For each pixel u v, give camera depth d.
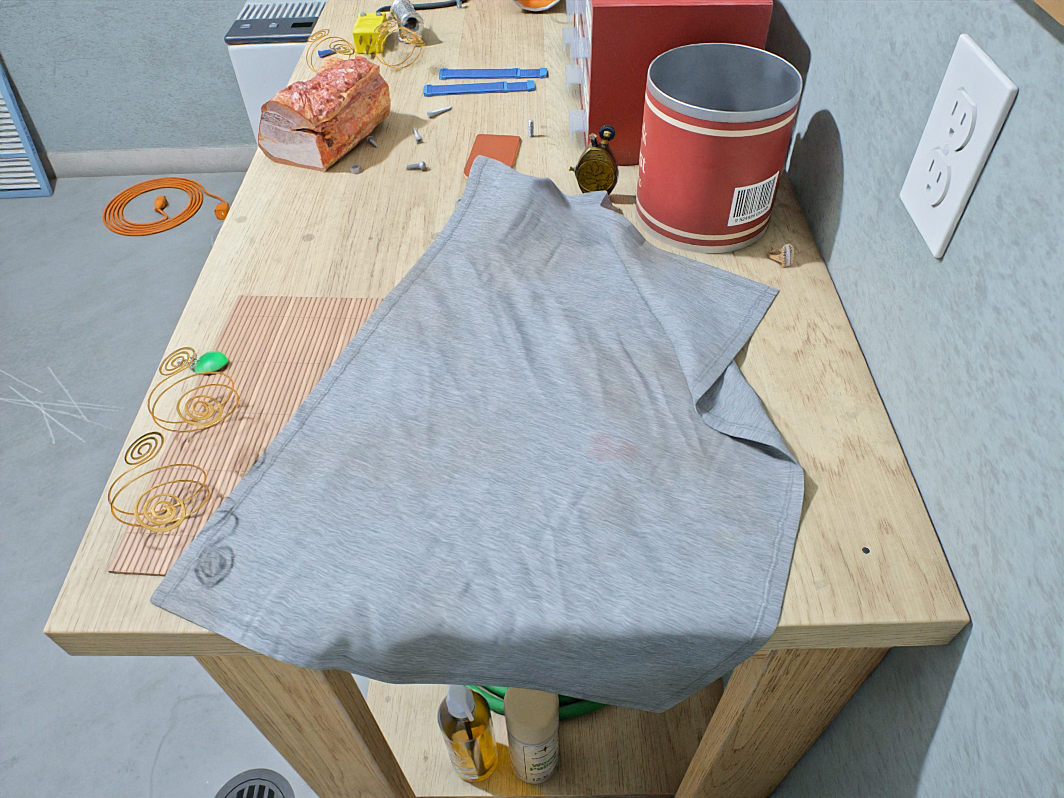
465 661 0.464
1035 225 0.381
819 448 0.529
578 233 0.681
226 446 0.537
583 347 0.595
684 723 1.035
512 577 0.463
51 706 1.302
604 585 0.458
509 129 0.830
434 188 0.755
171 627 0.448
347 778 0.779
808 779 0.730
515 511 0.495
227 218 0.728
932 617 0.443
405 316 0.623
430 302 0.634
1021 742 0.396
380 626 0.444
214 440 0.541
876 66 0.558
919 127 0.497
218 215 2.259
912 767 0.519
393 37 0.999
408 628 0.444
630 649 0.452
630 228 0.679
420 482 0.512
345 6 1.075
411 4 0.986
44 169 2.430
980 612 0.436
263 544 0.481
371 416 0.548
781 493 0.503
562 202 0.717
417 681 0.469
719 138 0.594
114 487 0.517
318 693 0.598
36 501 1.595
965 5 0.437
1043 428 0.378
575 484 0.508
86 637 0.451
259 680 0.578
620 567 0.466
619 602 0.451
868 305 0.584
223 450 0.535
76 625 0.449
